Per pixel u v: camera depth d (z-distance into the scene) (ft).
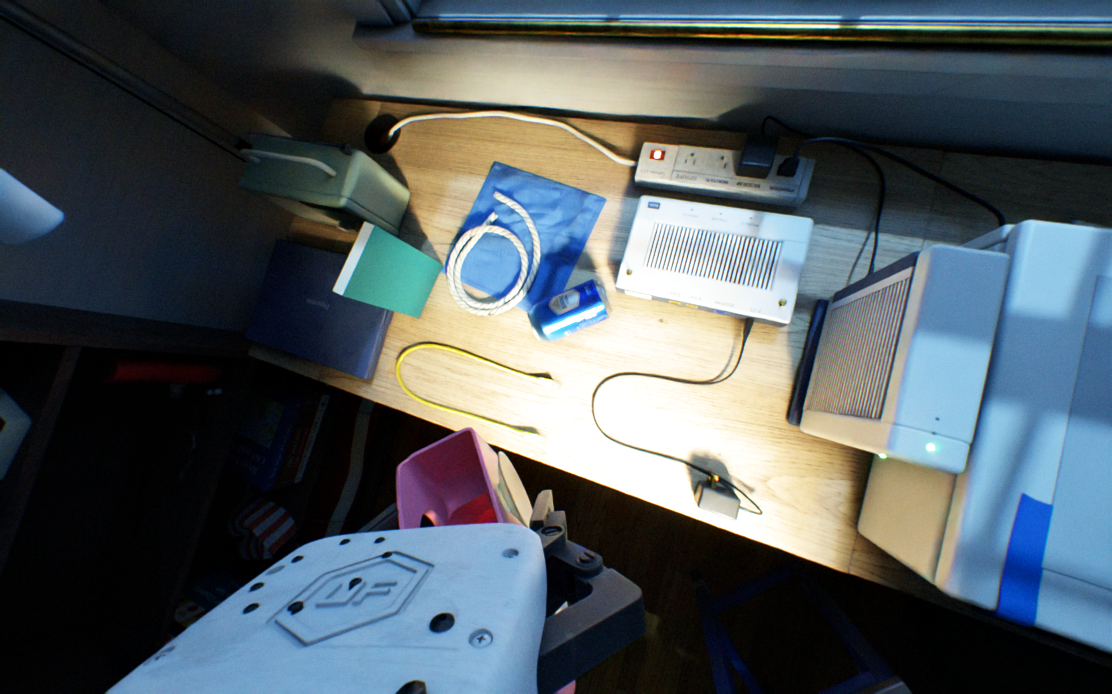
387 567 0.393
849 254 1.698
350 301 2.271
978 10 1.227
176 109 2.458
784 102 1.740
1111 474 1.006
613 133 2.064
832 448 1.619
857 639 2.164
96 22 2.438
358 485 4.493
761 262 1.667
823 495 1.605
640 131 2.026
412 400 2.166
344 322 2.262
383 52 2.156
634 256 1.813
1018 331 1.097
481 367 2.083
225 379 2.943
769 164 1.649
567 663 0.353
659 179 1.872
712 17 1.454
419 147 2.388
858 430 1.164
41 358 2.029
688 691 3.765
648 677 3.869
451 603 0.321
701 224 1.752
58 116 2.390
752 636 3.689
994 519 1.056
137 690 0.266
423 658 0.265
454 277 2.156
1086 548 1.000
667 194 1.944
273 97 3.042
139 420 3.068
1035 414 1.063
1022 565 1.028
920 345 1.017
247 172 2.095
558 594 0.494
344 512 4.418
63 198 2.490
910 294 1.086
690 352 1.816
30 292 2.460
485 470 0.719
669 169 1.862
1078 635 0.984
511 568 0.370
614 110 2.103
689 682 3.772
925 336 1.016
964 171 1.628
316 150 1.984
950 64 1.256
